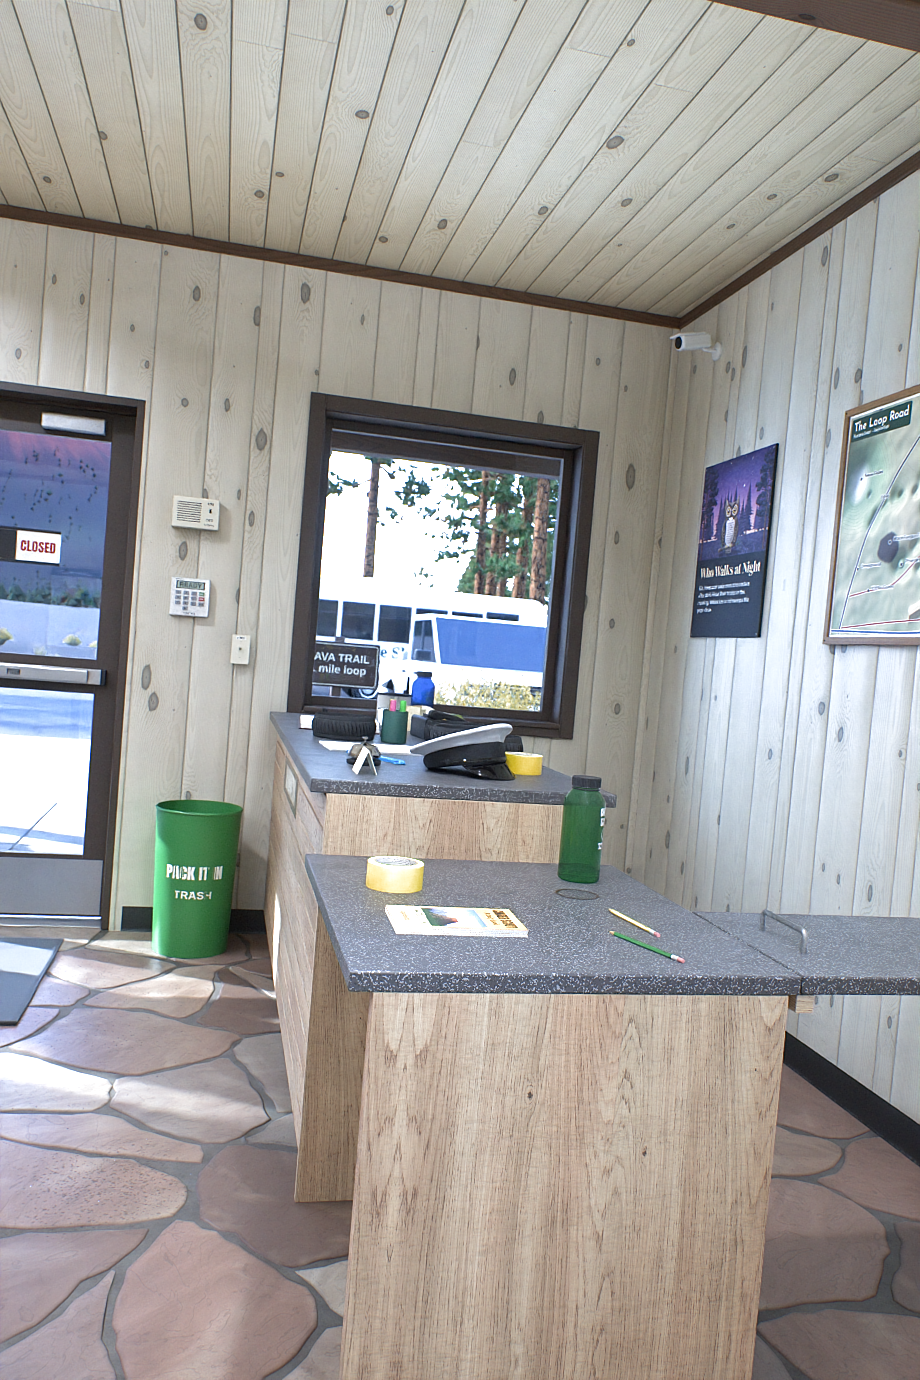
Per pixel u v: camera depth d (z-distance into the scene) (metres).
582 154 3.161
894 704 2.922
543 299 4.391
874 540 3.047
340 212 3.731
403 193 3.533
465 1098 1.485
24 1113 2.564
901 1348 1.927
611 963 1.581
